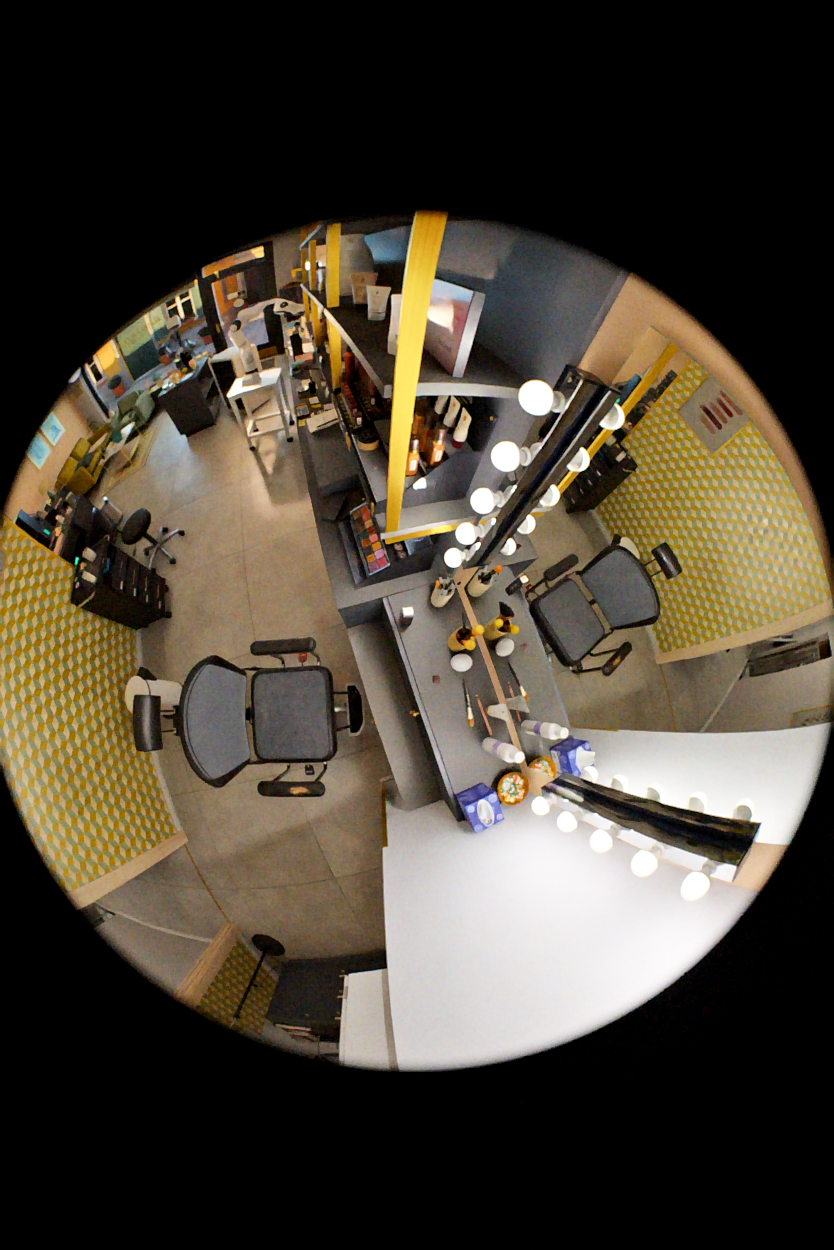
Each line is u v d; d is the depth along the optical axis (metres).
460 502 0.677
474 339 0.352
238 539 1.916
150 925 0.844
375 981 0.273
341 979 0.945
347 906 1.397
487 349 0.343
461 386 0.290
